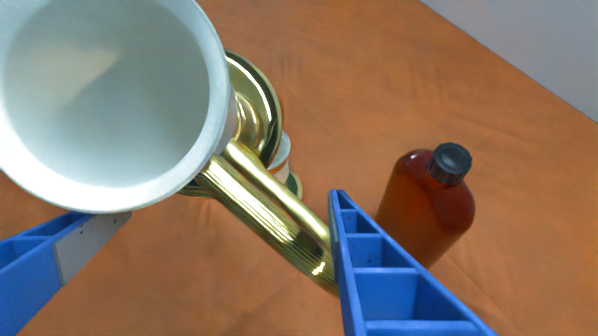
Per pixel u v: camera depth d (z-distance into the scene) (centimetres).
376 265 9.2
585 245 48.9
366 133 58.7
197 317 45.8
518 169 54.8
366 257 9.2
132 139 16.2
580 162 55.0
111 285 48.1
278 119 21.6
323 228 18.7
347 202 11.5
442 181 32.2
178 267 49.0
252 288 47.3
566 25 54.5
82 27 11.6
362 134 58.7
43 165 9.9
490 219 51.0
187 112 17.5
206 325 45.3
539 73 61.7
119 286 48.0
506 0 59.8
